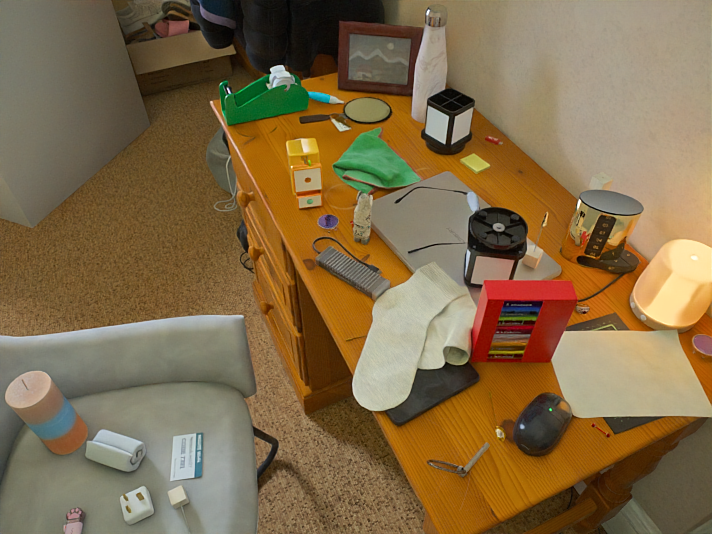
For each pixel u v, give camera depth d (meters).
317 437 1.558
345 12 1.501
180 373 1.118
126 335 1.077
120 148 2.472
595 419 0.781
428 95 1.234
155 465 1.005
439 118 1.156
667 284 0.826
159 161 2.433
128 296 1.908
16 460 1.015
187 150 2.489
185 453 1.021
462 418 0.781
